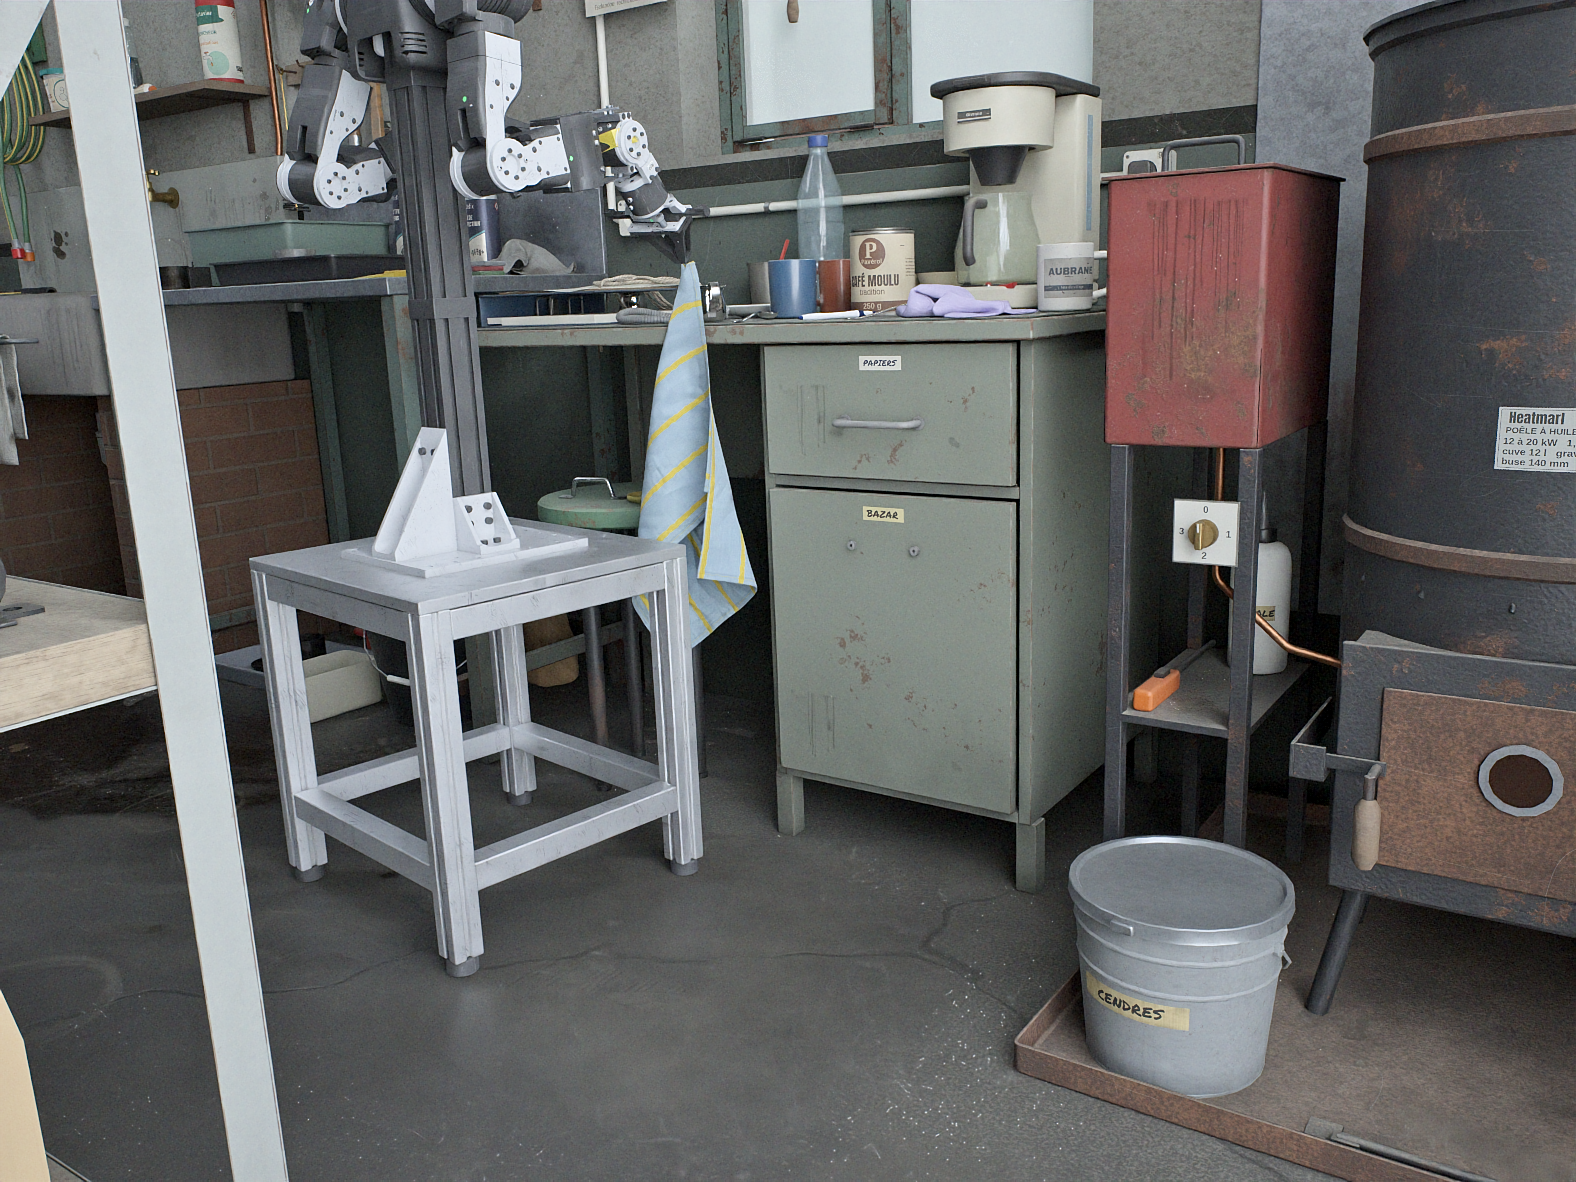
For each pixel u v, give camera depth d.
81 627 0.768
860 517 1.735
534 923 1.706
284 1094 1.354
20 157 3.557
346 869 1.894
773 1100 1.312
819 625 1.811
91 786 2.273
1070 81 1.786
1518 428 1.138
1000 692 1.670
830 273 2.038
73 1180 1.077
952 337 1.591
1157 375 1.387
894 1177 1.191
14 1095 0.839
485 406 2.869
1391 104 1.218
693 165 2.420
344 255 2.283
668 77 2.411
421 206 1.616
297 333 3.192
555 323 2.095
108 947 1.687
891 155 2.186
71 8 0.698
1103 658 1.872
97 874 1.910
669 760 1.800
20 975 1.623
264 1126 0.868
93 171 0.716
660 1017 1.471
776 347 1.755
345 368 3.115
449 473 1.686
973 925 1.654
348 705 2.631
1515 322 1.125
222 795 0.818
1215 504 1.373
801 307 1.936
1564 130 1.071
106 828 2.082
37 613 0.808
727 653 2.619
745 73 2.456
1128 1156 1.207
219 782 0.816
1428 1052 1.342
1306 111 1.803
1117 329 1.402
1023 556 1.631
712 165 2.395
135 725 2.604
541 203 2.633
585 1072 1.372
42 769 2.369
